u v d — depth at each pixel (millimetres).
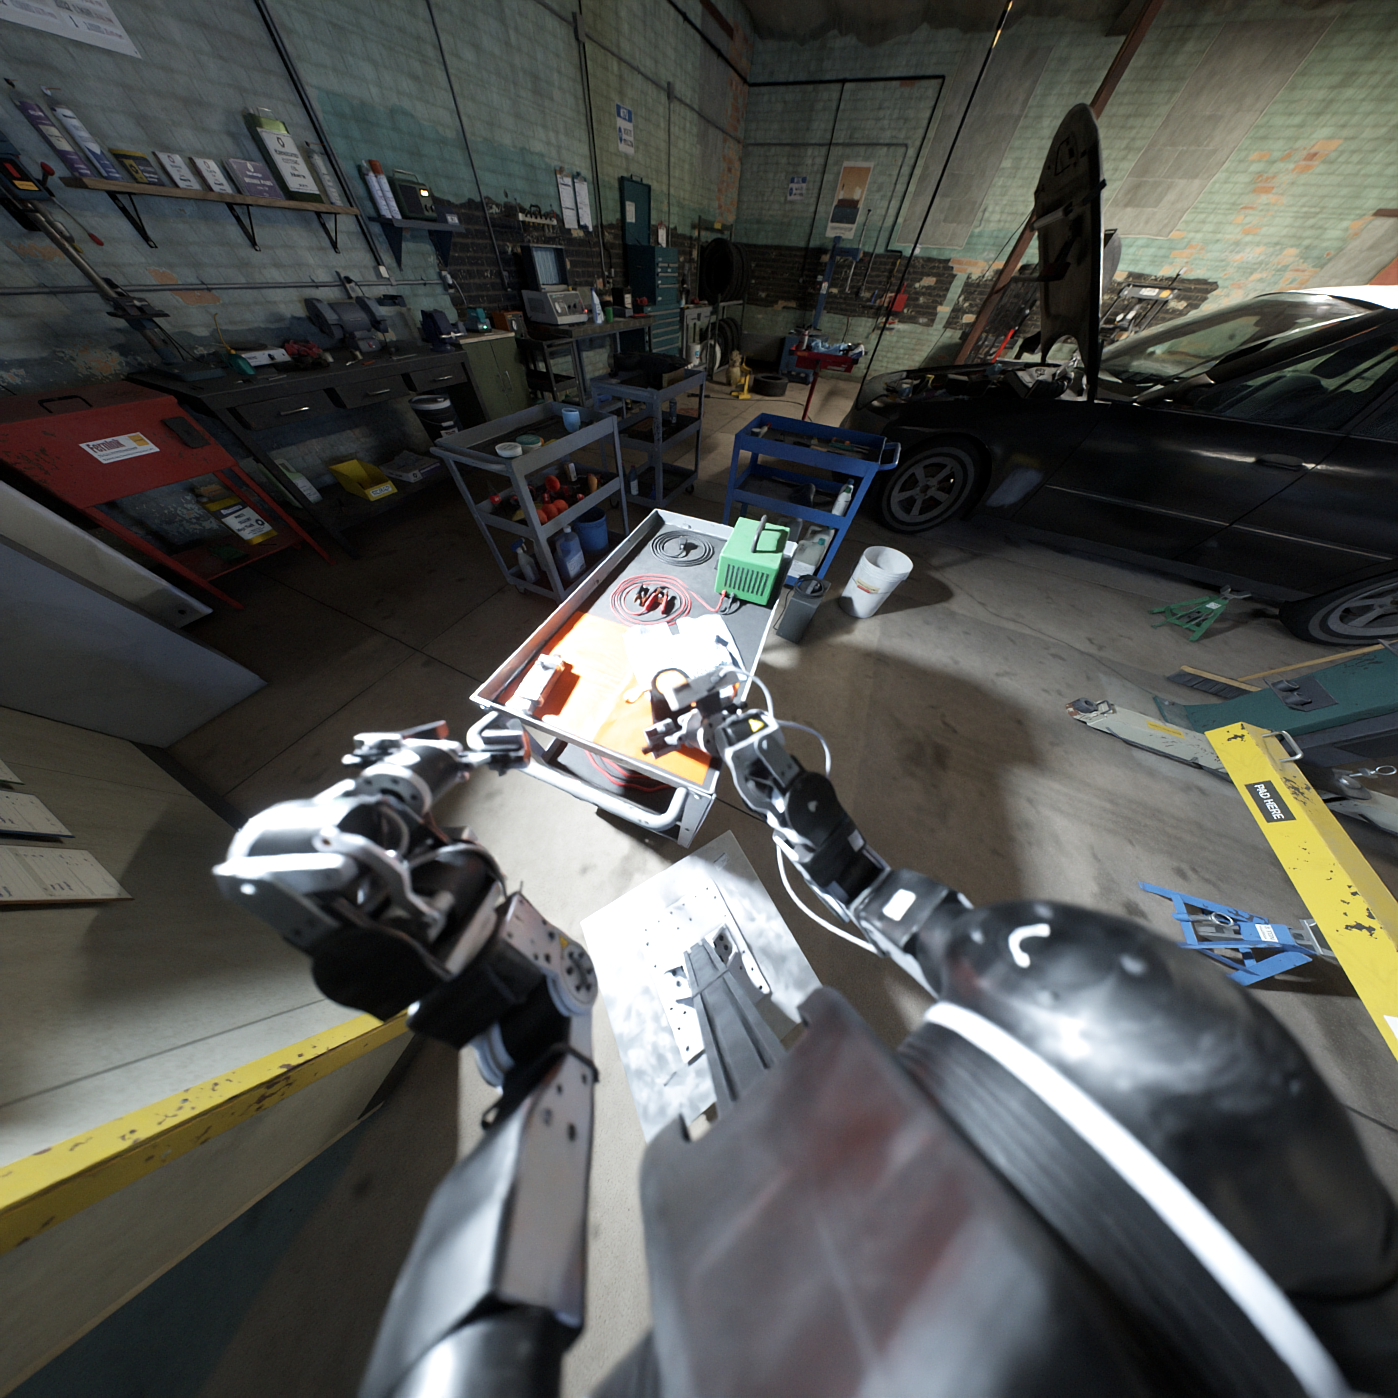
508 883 1131
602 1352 653
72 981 484
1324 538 1790
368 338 2078
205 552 1840
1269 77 3311
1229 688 1790
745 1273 91
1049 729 1632
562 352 3612
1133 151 3832
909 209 4744
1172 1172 89
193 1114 420
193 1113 421
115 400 1350
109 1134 368
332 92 1772
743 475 1906
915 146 4379
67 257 1374
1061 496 2129
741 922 717
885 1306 71
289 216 1802
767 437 1687
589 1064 214
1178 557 2114
